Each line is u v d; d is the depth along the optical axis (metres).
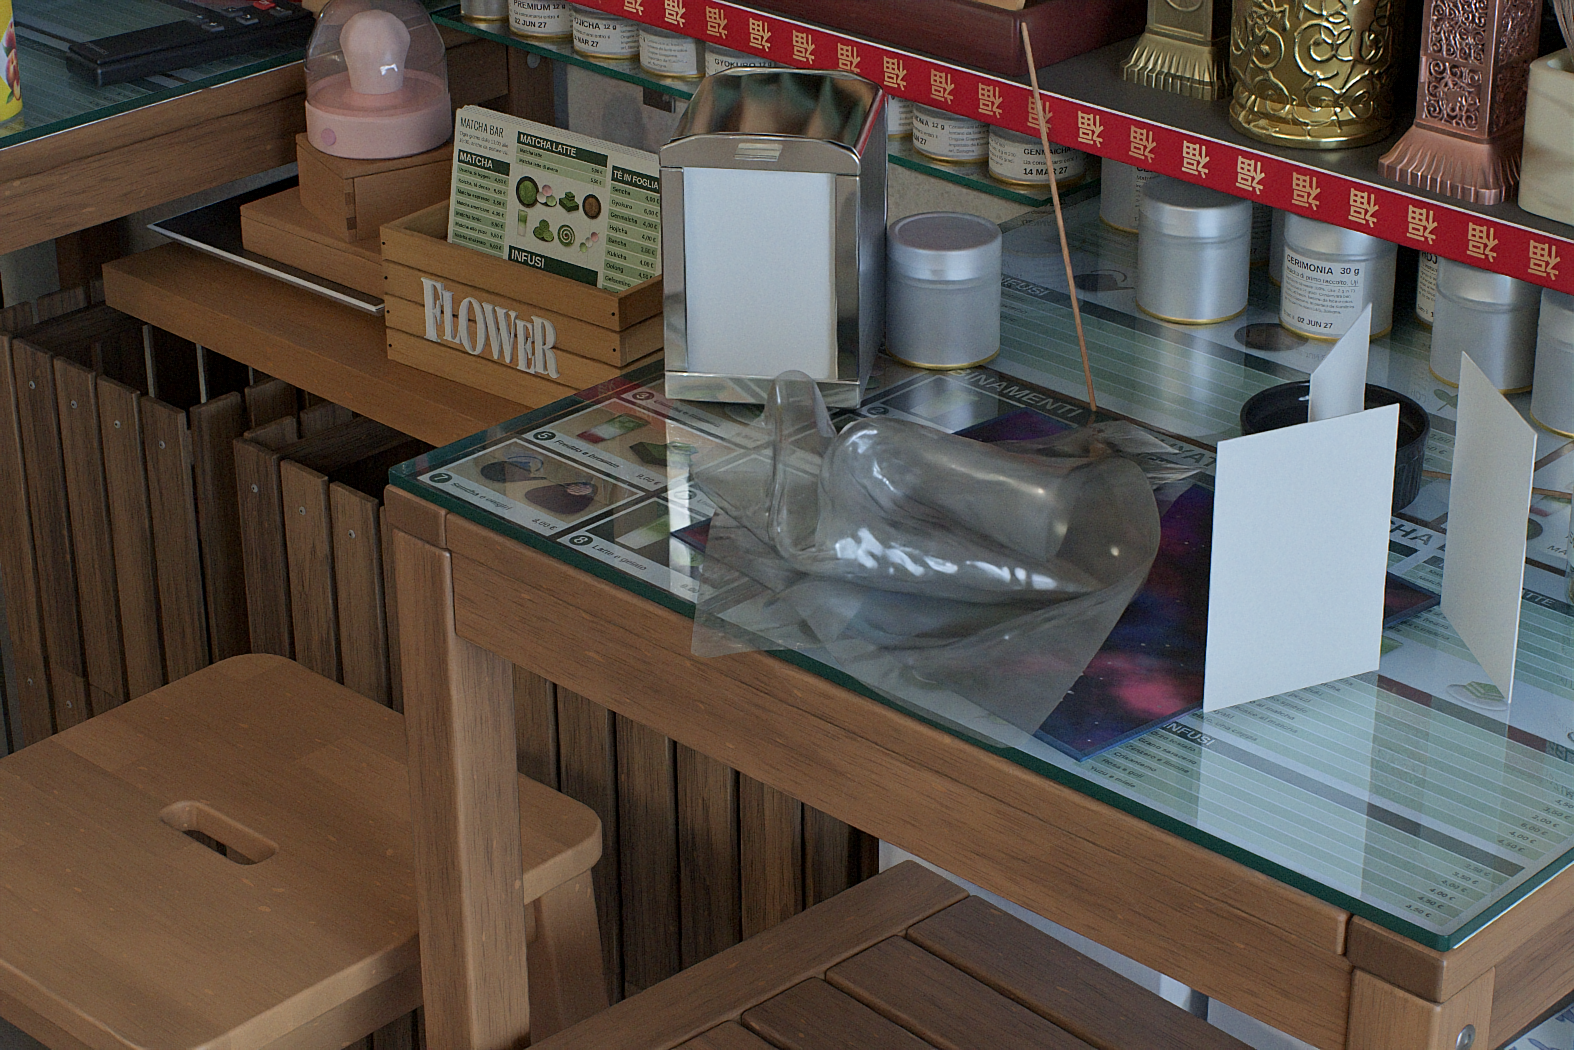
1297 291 1.773
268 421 2.385
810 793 1.494
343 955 1.824
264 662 2.131
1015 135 1.979
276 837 1.937
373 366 2.103
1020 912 1.930
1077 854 1.385
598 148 2.019
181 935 1.843
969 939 1.844
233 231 2.263
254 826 1.948
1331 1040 1.317
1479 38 1.546
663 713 1.551
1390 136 1.647
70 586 2.507
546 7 2.250
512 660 1.621
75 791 1.986
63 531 2.488
